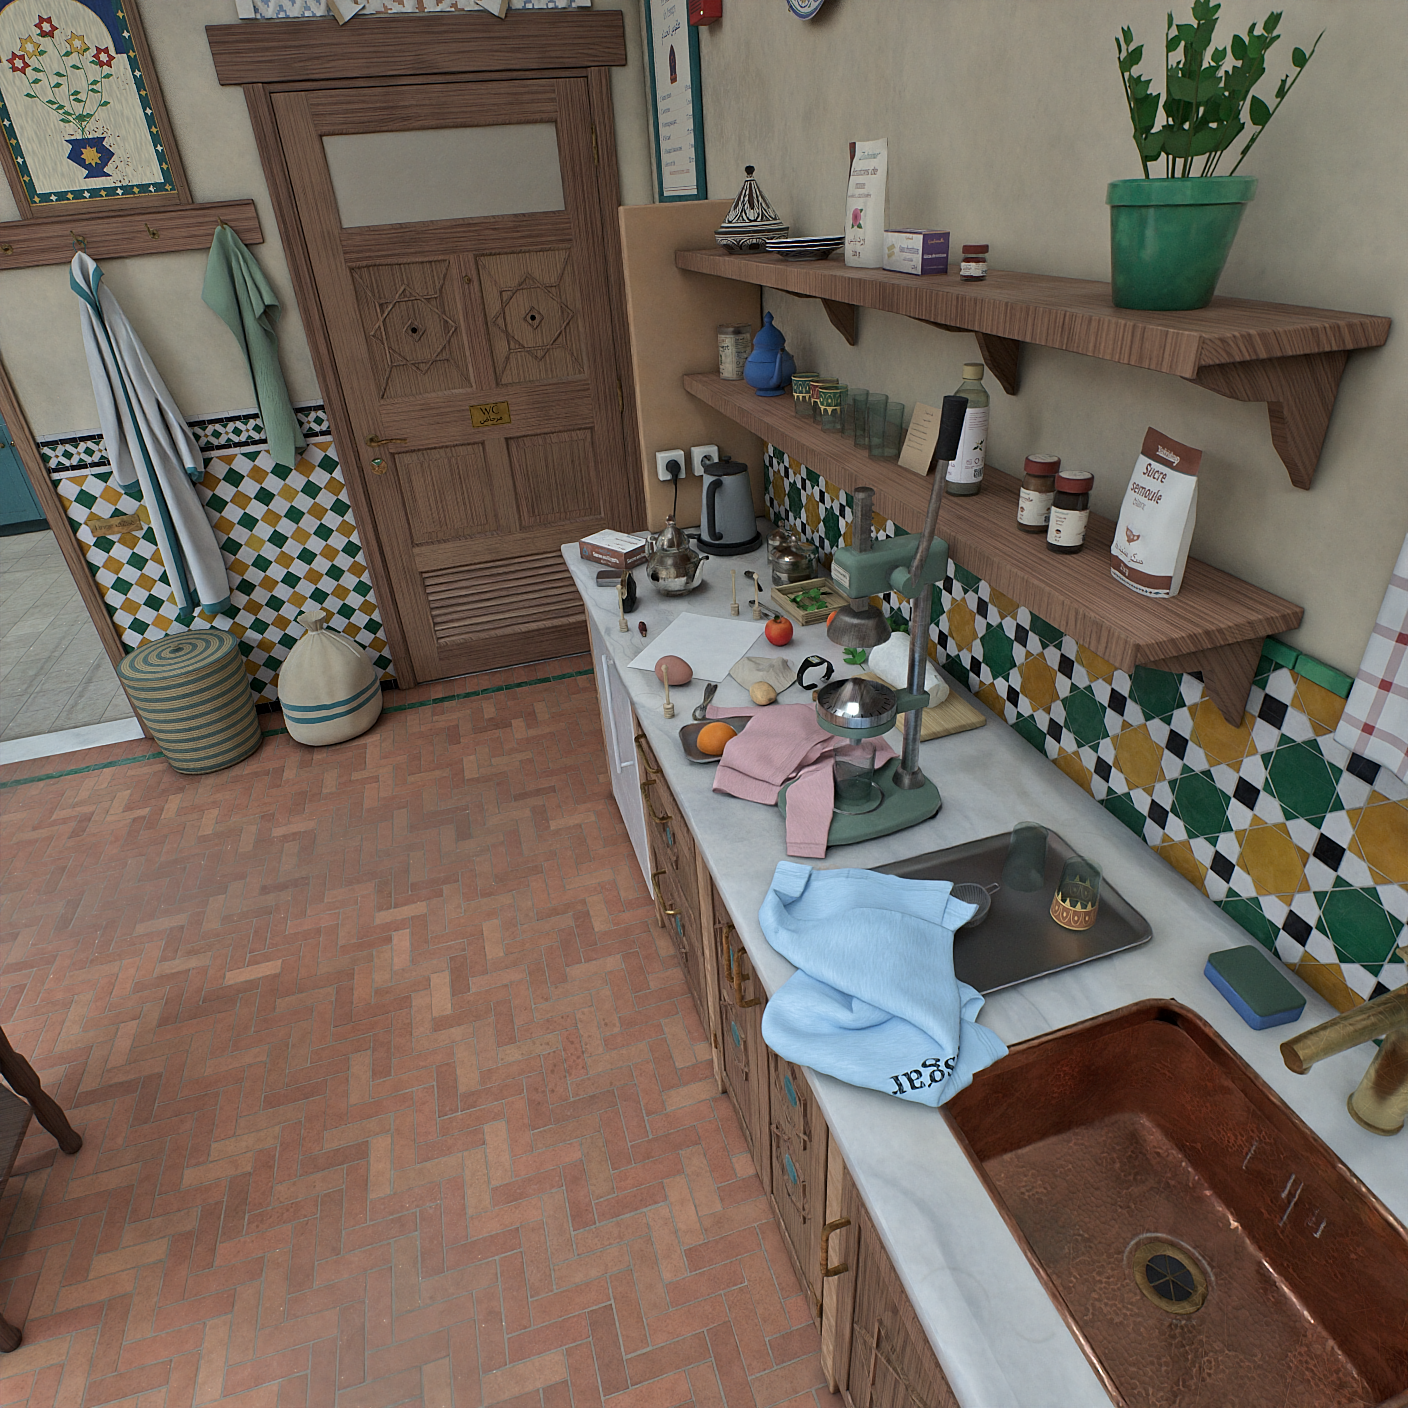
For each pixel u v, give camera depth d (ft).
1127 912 3.741
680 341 7.489
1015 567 3.552
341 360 9.980
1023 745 4.922
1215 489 3.386
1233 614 3.084
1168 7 3.107
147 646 10.471
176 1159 6.172
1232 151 2.997
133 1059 6.949
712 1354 4.957
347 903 8.428
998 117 4.132
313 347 9.776
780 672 5.673
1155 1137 3.524
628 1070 6.647
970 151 4.392
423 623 11.796
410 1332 5.129
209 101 8.494
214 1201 5.893
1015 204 4.154
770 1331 5.040
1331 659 3.046
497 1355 5.003
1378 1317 2.666
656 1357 4.955
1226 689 3.324
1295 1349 2.833
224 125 8.624
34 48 7.870
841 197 5.804
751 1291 5.238
